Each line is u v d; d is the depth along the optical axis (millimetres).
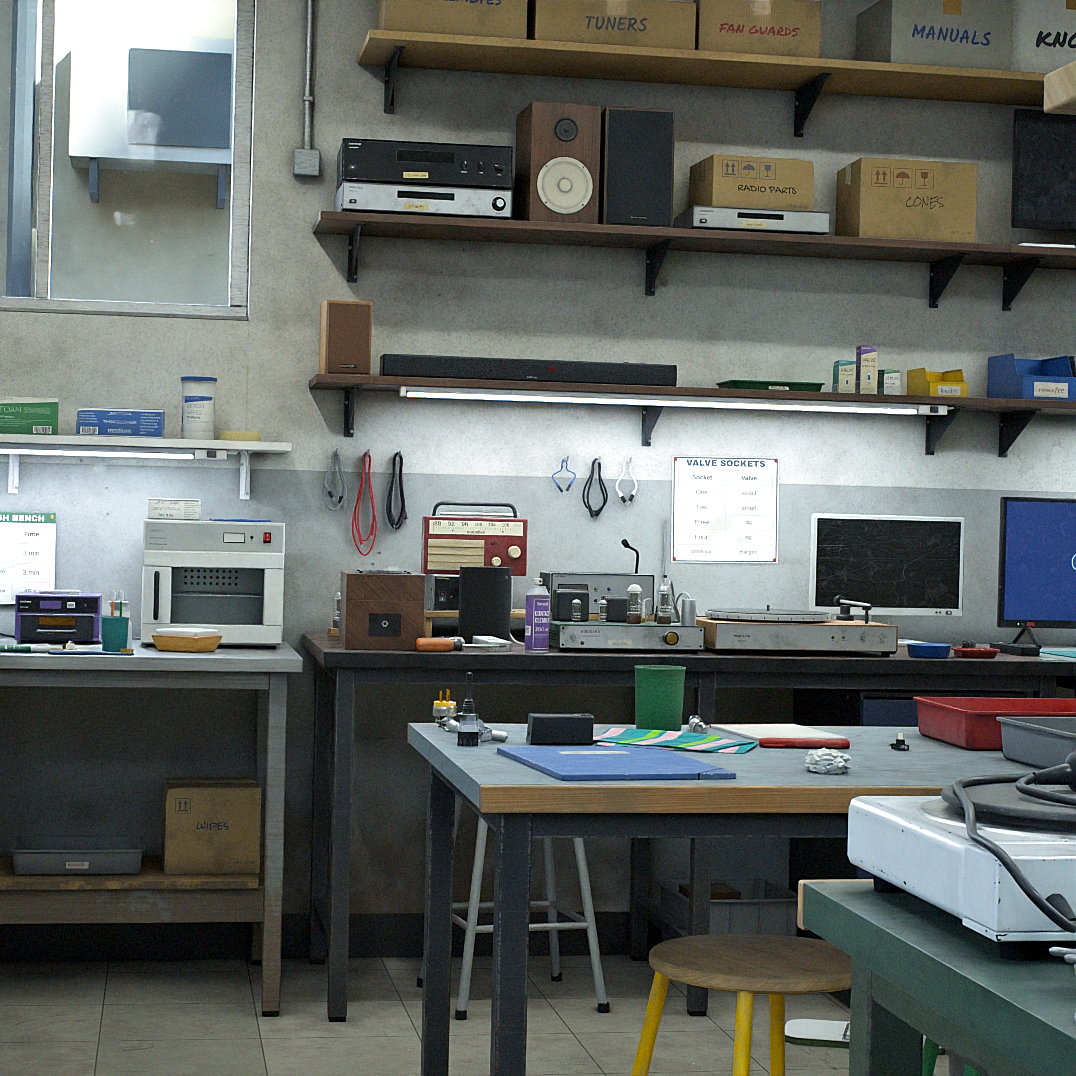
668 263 5351
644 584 5113
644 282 5341
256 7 5169
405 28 4959
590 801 2626
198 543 4833
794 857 5252
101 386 5115
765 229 5138
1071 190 5374
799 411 5414
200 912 4803
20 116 8560
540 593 4631
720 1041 4473
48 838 4985
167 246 8779
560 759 2837
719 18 5113
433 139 5246
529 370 5095
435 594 5027
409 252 5239
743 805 2659
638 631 4706
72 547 5108
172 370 5144
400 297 5236
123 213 8747
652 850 5361
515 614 5056
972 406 5260
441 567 5092
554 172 5064
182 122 8479
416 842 5258
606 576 5097
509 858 2640
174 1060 4206
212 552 4819
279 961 4595
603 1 5033
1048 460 5531
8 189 8586
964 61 5181
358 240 5055
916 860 1317
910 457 5466
